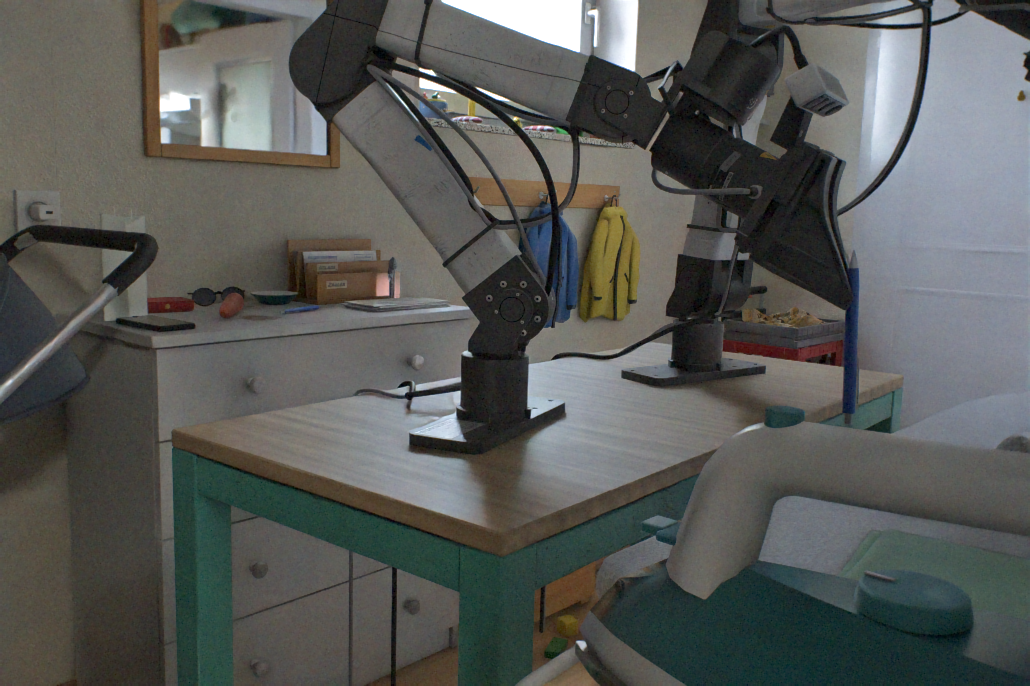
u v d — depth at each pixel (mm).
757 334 3469
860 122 3491
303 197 2268
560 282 2888
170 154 1980
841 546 587
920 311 3381
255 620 1825
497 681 592
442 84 754
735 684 370
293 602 1889
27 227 1719
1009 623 346
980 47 3171
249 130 2124
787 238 754
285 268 2254
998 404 1058
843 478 352
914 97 911
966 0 825
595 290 3057
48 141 1816
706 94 768
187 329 1673
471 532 594
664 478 732
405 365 2039
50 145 1819
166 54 1958
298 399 1839
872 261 3482
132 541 1731
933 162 3306
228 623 841
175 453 812
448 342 2129
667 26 3326
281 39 2157
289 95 2191
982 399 1085
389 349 1999
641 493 706
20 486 1854
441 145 790
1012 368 3192
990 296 3214
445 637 2289
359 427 839
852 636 343
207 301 2042
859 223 3518
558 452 774
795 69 3643
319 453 749
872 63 3434
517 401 834
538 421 868
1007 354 3199
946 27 3237
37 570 1899
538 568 615
